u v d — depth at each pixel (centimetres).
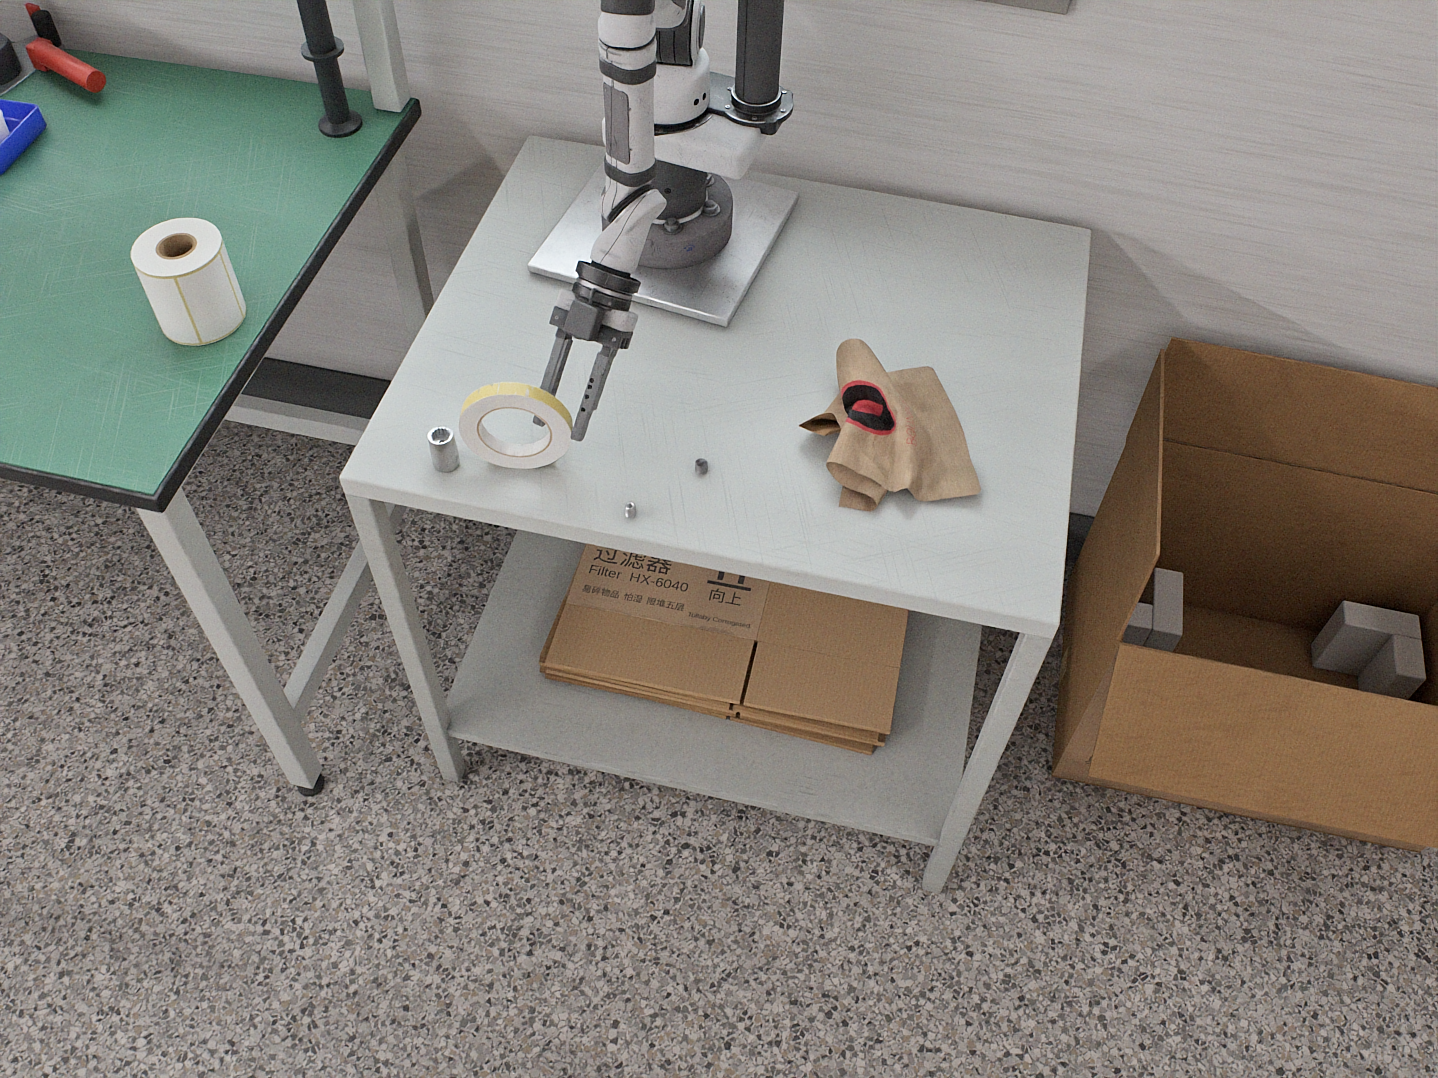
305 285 152.9
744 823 195.5
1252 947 185.2
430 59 174.6
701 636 190.1
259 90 174.2
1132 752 173.1
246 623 161.6
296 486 233.6
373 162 165.0
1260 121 153.3
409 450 141.1
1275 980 182.2
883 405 141.2
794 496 138.6
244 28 177.2
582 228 162.5
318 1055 172.4
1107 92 155.3
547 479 139.1
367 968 180.0
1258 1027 178.0
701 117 146.9
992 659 214.9
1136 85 153.6
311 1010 176.1
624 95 117.3
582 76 171.3
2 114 160.8
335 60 161.1
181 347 143.1
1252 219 164.5
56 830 191.0
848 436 137.8
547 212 166.9
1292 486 193.3
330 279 214.8
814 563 133.2
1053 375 151.1
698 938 184.3
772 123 145.6
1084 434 202.8
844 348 145.0
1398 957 184.5
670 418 145.1
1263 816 196.6
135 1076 169.6
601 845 192.6
